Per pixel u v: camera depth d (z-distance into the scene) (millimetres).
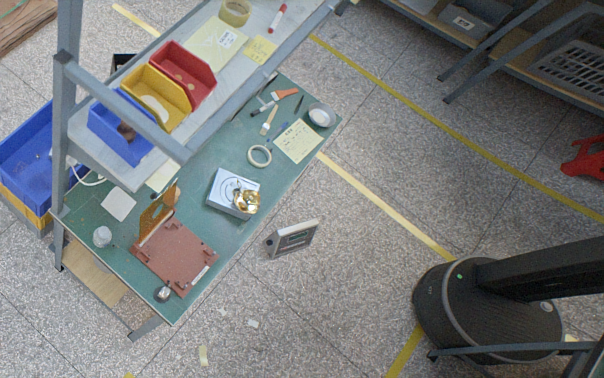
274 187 1693
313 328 2212
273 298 2280
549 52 2517
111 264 1595
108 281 2159
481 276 2005
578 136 2610
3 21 2894
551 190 2471
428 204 2457
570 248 1684
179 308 1529
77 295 2318
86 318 2273
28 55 2916
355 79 2811
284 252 2334
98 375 2165
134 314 2273
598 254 1596
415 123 2673
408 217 2429
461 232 2385
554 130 2631
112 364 2183
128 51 2914
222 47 1278
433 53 2892
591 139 2507
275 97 1849
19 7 2941
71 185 2140
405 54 2891
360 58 2880
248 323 2231
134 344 2217
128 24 3006
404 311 2226
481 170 2535
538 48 2661
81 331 2249
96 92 893
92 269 2183
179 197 1686
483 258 2073
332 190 2506
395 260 2334
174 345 2208
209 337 2217
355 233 2402
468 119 2678
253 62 1281
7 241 2437
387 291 2270
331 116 1799
